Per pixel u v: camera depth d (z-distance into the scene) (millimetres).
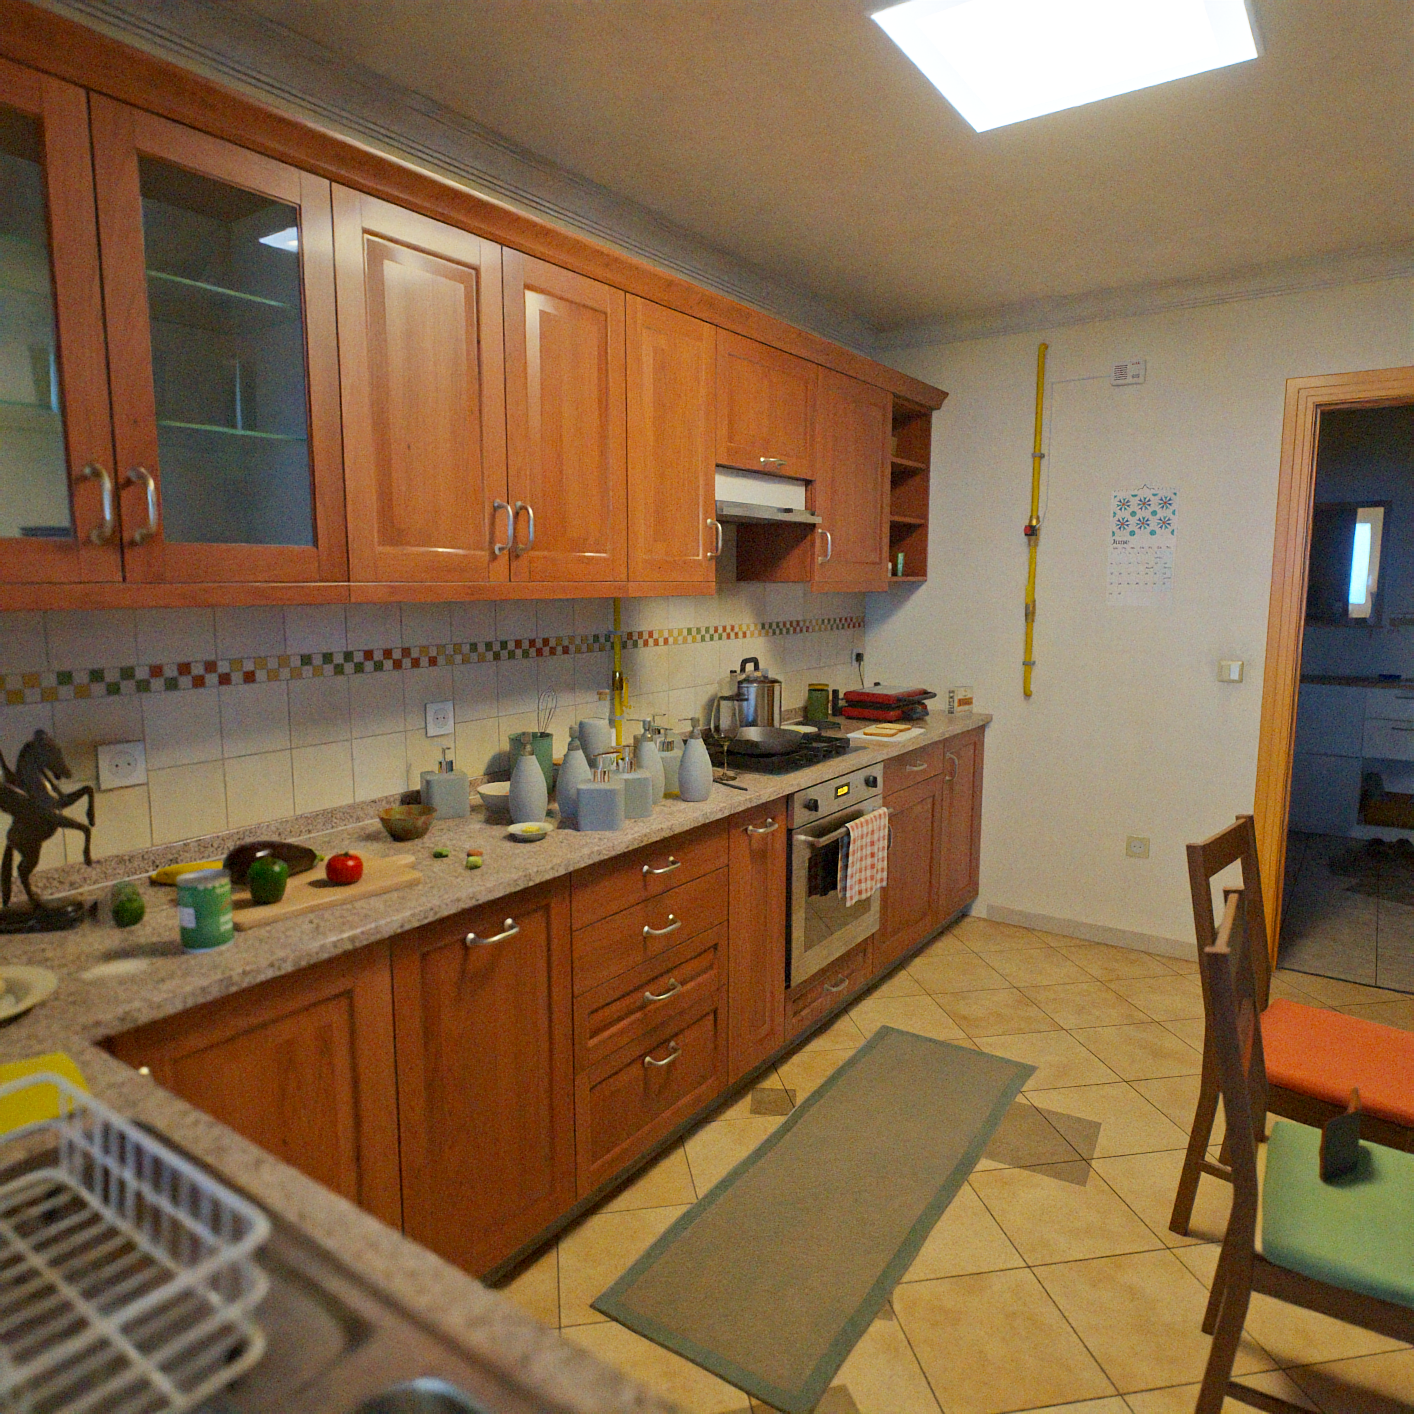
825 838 2786
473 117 2245
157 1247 820
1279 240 3053
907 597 4243
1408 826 5332
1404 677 5542
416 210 1871
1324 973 3599
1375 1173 1634
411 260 1880
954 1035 3111
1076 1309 1941
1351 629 5665
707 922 2456
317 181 1703
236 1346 690
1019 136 2340
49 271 1384
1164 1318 1916
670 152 2430
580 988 2070
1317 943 3896
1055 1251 2109
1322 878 4745
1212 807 3626
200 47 1822
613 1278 2028
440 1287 773
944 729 3654
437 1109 1772
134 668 1819
